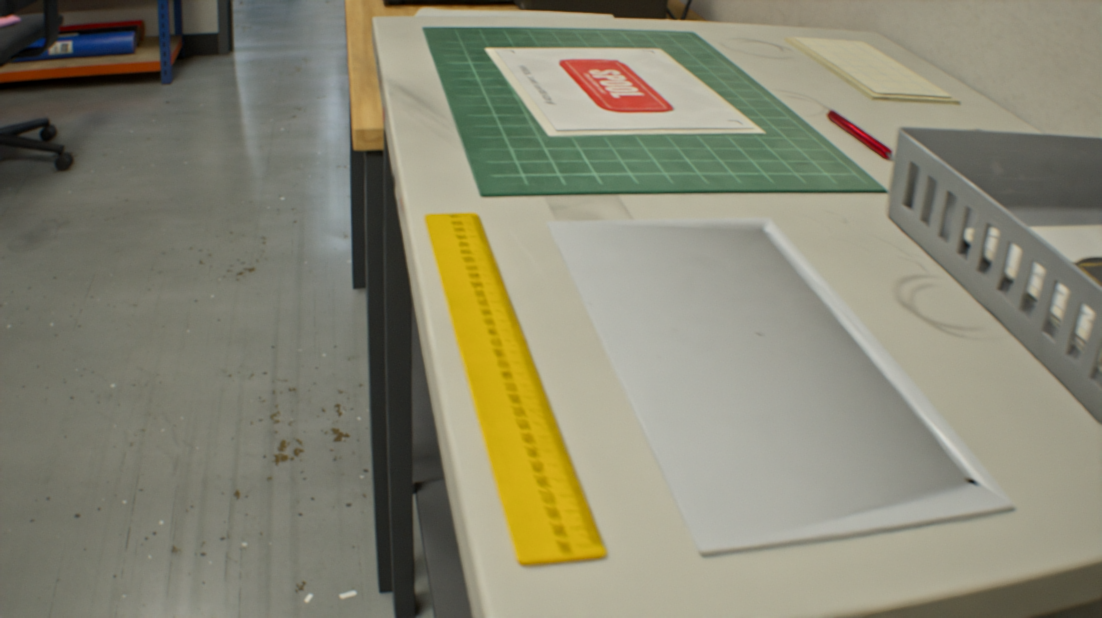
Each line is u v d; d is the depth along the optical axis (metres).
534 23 1.106
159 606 1.471
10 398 1.902
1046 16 0.900
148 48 3.837
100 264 2.433
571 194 0.683
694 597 0.364
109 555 1.554
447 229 0.619
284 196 2.857
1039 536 0.398
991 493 0.420
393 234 1.197
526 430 0.445
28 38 2.713
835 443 0.449
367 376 2.088
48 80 3.775
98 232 2.590
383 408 1.384
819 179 0.737
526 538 0.384
